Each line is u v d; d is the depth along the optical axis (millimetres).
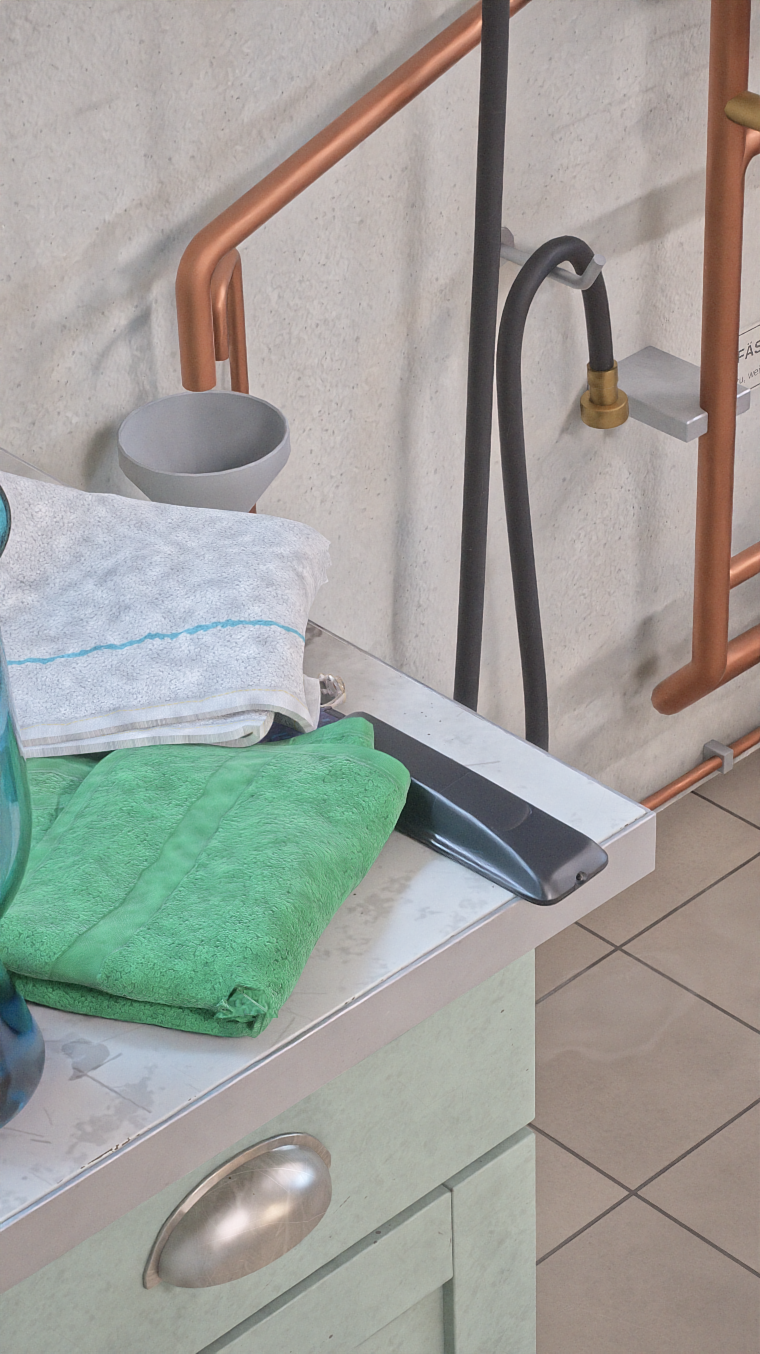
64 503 1462
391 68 2085
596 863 1306
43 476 1591
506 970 1383
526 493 2261
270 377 2122
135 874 1264
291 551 1440
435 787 1326
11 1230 1149
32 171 1901
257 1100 1223
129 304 2003
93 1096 1202
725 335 2278
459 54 2039
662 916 2559
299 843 1274
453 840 1318
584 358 2356
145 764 1325
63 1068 1216
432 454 2275
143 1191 1195
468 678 2223
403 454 2252
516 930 1303
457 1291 1461
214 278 1977
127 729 1356
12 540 1443
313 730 1357
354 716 1366
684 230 2380
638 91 2276
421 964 1265
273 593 1401
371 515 2254
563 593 2456
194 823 1290
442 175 2163
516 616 2330
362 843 1296
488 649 2416
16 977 1242
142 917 1241
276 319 2104
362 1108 1347
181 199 1998
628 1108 2369
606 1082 2394
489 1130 1425
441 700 1416
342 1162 1353
